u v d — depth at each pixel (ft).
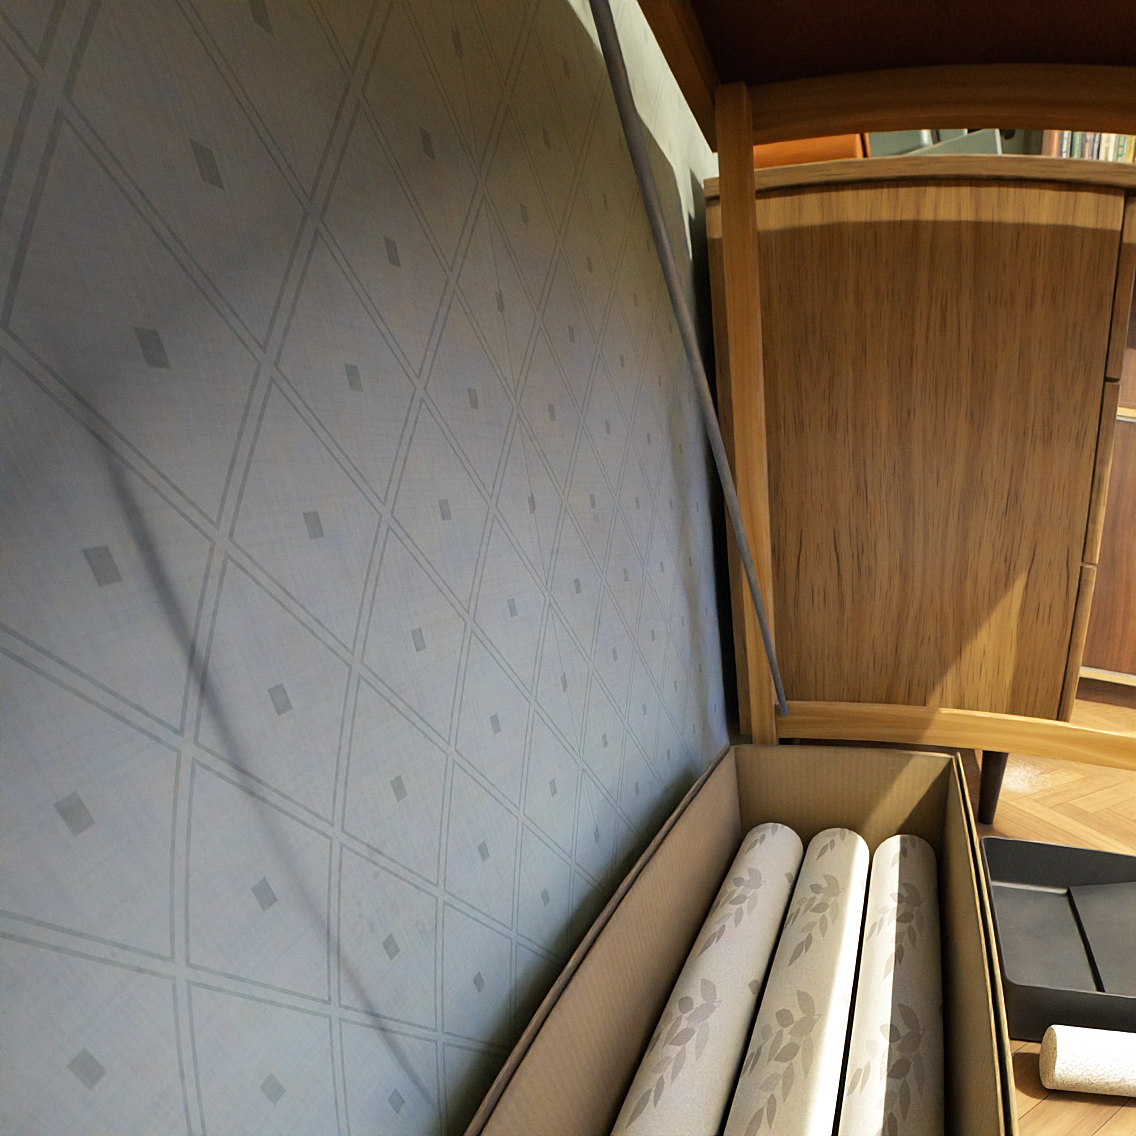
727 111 0.661
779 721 2.020
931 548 1.746
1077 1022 1.604
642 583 1.409
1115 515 3.348
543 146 0.505
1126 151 1.643
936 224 0.954
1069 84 0.582
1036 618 1.853
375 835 0.742
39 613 0.256
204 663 0.420
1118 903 2.068
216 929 0.514
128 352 0.232
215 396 0.314
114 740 0.353
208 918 0.501
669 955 1.631
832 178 0.887
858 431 1.481
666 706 1.744
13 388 0.178
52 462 0.221
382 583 0.623
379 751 0.713
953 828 1.751
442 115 0.348
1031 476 1.489
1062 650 1.917
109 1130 0.402
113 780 0.362
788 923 1.770
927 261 1.039
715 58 0.588
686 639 1.804
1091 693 4.492
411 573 0.667
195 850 0.470
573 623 1.135
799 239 1.032
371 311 0.417
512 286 0.598
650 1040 1.556
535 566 0.949
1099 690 4.454
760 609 1.449
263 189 0.248
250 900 0.554
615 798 1.511
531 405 0.768
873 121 0.711
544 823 1.196
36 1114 0.328
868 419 1.446
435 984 0.929
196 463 0.328
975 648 1.987
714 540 1.876
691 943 1.814
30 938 0.313
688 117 0.821
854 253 1.049
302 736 0.577
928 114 0.682
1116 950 1.897
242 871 0.536
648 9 0.426
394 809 0.769
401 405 0.525
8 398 0.178
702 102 0.647
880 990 1.511
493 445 0.723
